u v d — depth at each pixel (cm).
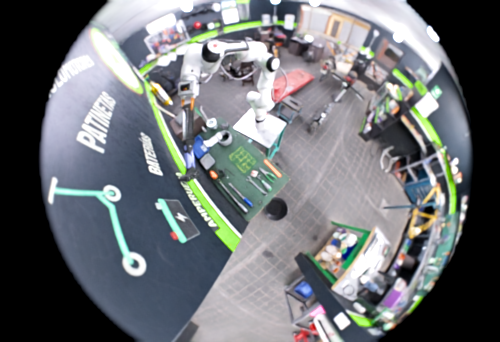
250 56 44.5
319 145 187.9
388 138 149.9
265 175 87.4
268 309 88.7
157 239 13.7
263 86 71.1
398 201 128.9
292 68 296.7
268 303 94.5
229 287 109.1
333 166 172.0
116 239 6.5
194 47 30.2
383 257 45.9
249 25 260.3
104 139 12.9
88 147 7.5
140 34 86.5
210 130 106.8
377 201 139.2
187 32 171.9
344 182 160.3
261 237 140.6
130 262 6.0
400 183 141.9
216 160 94.3
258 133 112.2
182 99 38.9
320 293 48.1
